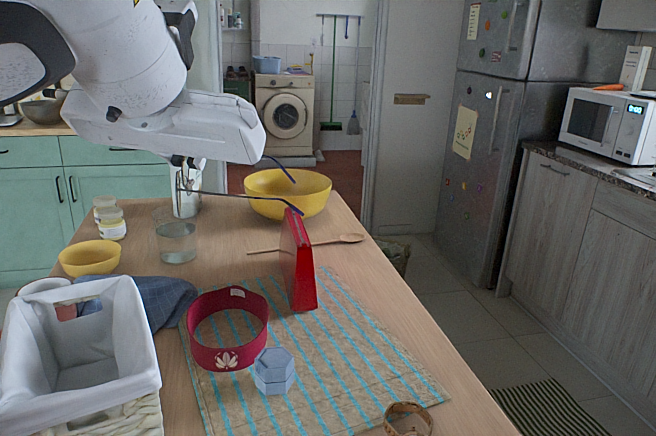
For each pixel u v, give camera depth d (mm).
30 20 277
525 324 2394
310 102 4740
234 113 425
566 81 2273
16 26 273
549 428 1743
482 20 2453
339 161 5225
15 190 2261
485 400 661
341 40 5224
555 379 1994
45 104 2365
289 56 5156
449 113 3135
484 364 2088
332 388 666
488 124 2456
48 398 443
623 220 1780
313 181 1340
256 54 4966
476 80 2545
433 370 717
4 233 2325
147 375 481
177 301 825
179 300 830
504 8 2262
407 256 2611
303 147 4905
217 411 617
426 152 3205
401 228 3374
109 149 2259
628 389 1865
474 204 2636
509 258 2518
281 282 939
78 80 358
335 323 815
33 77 303
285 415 616
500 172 2383
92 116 428
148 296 830
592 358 2050
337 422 608
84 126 467
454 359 743
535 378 2012
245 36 4969
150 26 341
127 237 1113
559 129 2368
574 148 2202
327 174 4739
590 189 1935
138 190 2408
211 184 2929
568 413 1817
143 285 832
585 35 2203
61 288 627
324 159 5151
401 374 699
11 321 557
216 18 2576
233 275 965
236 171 4707
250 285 923
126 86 355
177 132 452
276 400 640
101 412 503
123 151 2309
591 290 1957
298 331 789
